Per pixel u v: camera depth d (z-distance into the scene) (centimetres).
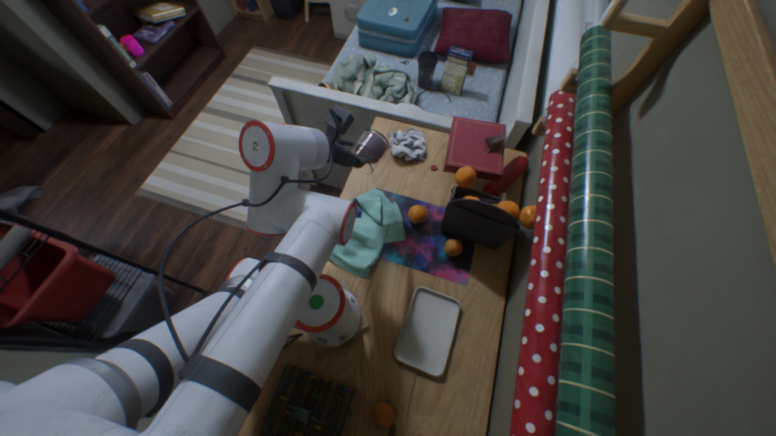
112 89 191.5
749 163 27.0
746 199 27.8
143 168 194.2
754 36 30.3
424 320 78.6
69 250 95.1
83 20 151.4
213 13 246.5
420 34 154.3
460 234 87.5
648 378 32.4
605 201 37.3
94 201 183.5
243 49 246.6
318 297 59.6
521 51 138.3
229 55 243.3
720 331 26.6
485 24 153.0
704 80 36.8
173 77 221.3
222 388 28.2
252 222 50.3
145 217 178.4
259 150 45.7
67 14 151.3
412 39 150.4
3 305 97.1
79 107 214.5
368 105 113.6
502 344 76.6
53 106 209.5
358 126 126.8
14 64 185.9
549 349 40.0
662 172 39.2
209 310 47.0
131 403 31.2
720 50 33.9
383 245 88.3
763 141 26.4
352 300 78.4
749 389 23.4
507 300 82.5
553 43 102.2
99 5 153.2
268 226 50.1
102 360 32.5
